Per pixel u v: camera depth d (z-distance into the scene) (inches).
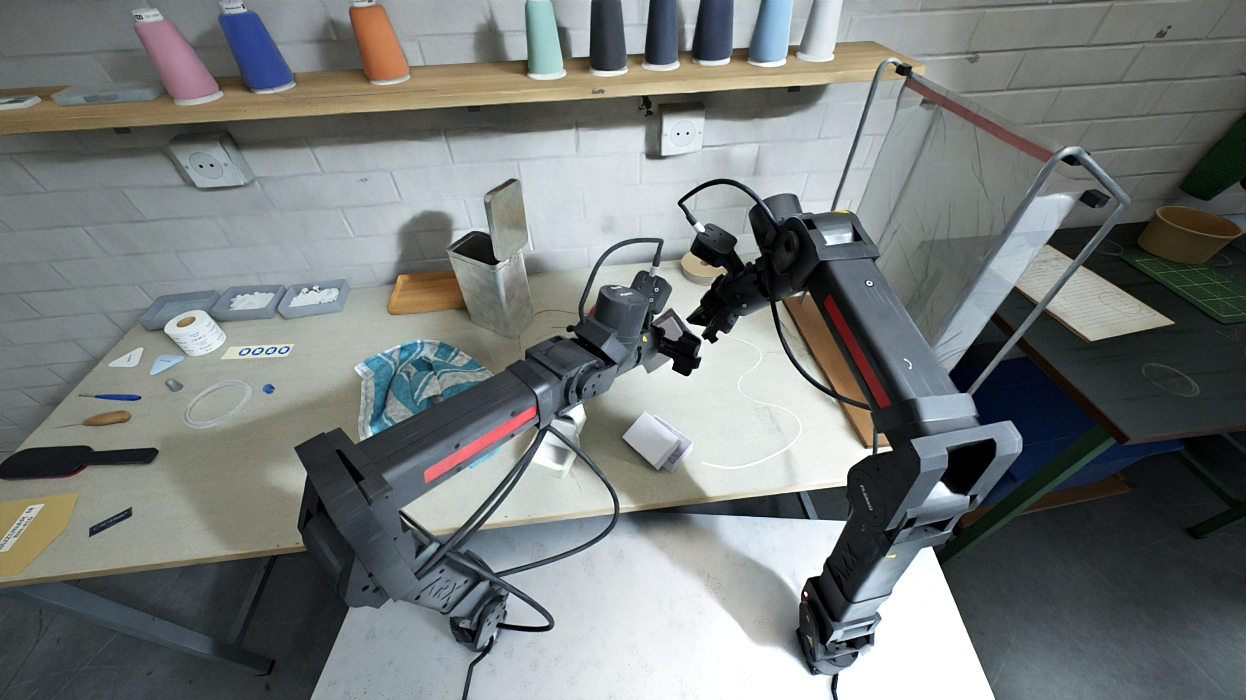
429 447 14.67
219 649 41.27
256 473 28.46
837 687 23.40
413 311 38.80
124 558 24.96
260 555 25.53
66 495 27.63
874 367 15.27
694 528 29.34
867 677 23.67
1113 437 30.72
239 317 38.52
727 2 27.29
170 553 25.09
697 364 24.23
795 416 30.50
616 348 20.42
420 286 41.43
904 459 13.58
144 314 37.94
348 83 28.38
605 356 20.79
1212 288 39.97
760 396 31.85
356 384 33.46
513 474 18.25
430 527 25.80
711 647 24.75
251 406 32.23
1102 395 32.22
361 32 26.24
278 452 29.50
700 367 33.89
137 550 25.25
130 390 33.53
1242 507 50.06
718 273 40.47
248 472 28.53
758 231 21.91
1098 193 18.63
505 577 27.50
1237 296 39.15
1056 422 49.61
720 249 22.32
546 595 26.75
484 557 28.36
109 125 25.51
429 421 15.57
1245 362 34.07
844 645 22.47
